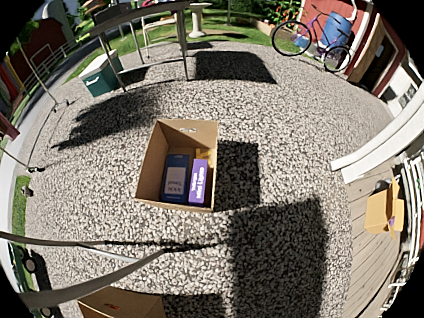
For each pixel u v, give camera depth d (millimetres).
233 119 875
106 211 631
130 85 1088
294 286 459
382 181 565
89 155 779
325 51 1149
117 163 752
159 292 471
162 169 710
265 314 400
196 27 1536
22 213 493
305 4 1327
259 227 612
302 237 574
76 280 408
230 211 648
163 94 994
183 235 600
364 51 675
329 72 1465
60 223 561
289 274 496
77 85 1303
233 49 1413
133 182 703
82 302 198
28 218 498
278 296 444
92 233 571
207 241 591
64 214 593
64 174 715
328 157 769
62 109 1081
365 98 1346
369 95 1511
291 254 542
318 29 1585
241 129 843
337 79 1396
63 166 743
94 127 885
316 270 478
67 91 1291
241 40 1595
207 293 477
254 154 772
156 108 928
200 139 703
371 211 517
